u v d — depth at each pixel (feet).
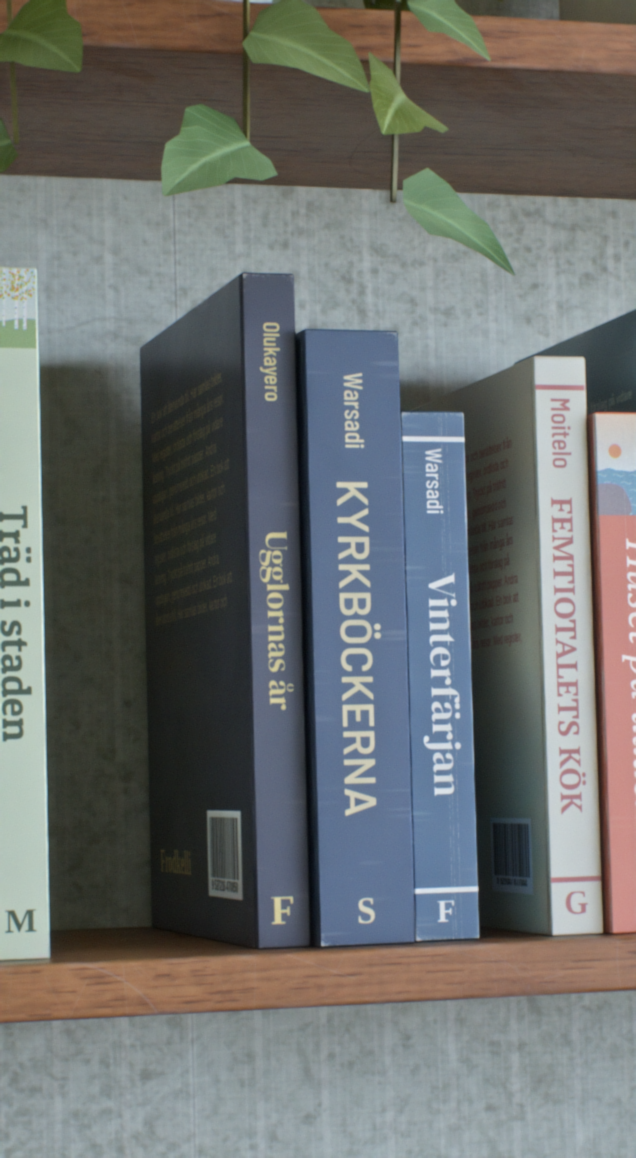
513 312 3.577
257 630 2.869
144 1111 3.352
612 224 3.629
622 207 3.635
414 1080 3.456
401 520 2.908
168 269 3.444
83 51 2.823
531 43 2.944
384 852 2.874
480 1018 3.488
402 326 3.530
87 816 3.360
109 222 3.427
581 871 2.951
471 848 2.918
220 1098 3.381
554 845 2.944
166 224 3.448
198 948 2.890
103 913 3.356
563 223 3.608
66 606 3.373
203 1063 3.378
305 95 3.029
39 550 2.803
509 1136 3.488
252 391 2.888
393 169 2.773
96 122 3.127
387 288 3.528
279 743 2.866
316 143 3.259
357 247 3.521
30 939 2.769
